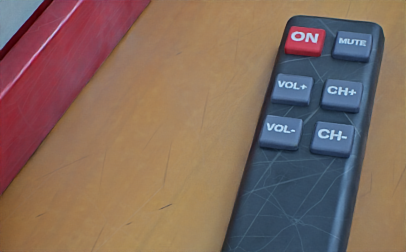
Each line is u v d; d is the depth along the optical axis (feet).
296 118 1.426
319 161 1.368
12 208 1.429
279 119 1.411
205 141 1.489
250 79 1.571
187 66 1.602
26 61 1.419
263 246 1.278
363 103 1.440
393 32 1.620
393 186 1.404
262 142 1.389
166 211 1.404
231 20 1.670
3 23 1.429
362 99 1.445
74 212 1.415
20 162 1.466
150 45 1.643
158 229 1.383
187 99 1.551
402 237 1.343
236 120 1.513
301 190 1.336
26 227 1.403
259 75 1.575
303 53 1.511
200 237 1.369
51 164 1.481
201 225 1.383
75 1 1.502
